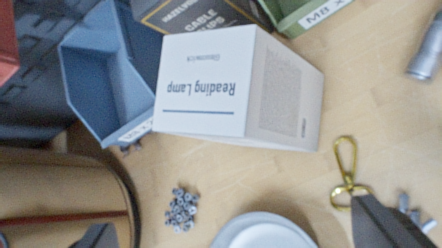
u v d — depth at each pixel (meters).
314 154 0.414
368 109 0.388
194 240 0.491
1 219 0.380
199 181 0.500
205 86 0.311
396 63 0.379
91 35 0.466
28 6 0.403
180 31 0.416
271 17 0.329
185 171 0.517
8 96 0.537
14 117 0.603
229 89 0.297
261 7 0.462
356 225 0.123
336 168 0.398
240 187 0.462
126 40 0.400
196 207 0.497
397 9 0.386
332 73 0.416
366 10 0.404
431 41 0.339
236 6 0.398
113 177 0.536
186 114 0.319
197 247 0.486
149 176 0.555
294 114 0.358
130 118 0.477
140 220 0.552
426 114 0.356
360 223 0.118
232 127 0.290
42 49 0.477
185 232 0.481
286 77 0.340
